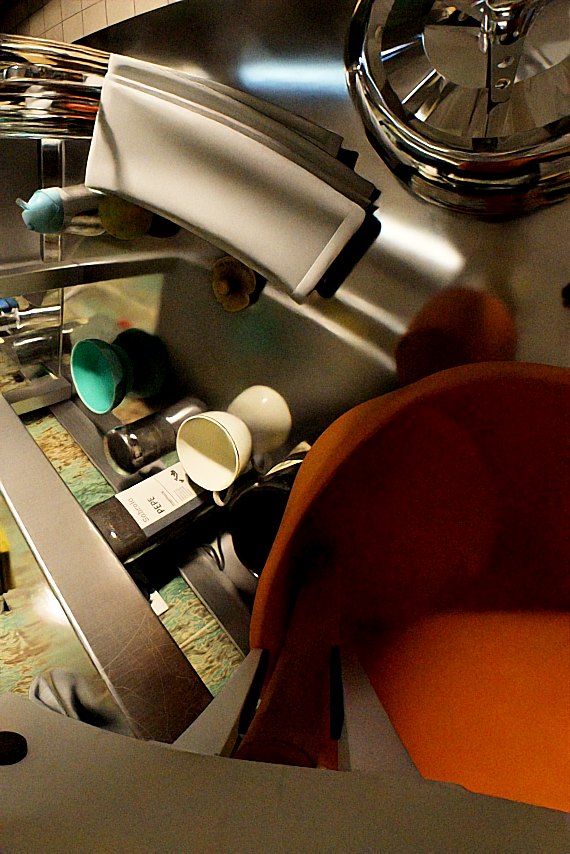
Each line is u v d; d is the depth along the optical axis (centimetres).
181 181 21.4
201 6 14.8
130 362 50.9
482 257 6.3
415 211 9.6
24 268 55.1
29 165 89.2
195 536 45.3
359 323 17.5
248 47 14.3
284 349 25.9
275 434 29.1
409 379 13.9
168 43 21.0
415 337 12.7
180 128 18.0
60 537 17.0
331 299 19.6
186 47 19.6
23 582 22.0
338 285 18.5
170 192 22.5
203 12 15.2
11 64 20.7
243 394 32.3
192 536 45.6
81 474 60.1
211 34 16.3
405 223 10.7
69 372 72.0
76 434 66.0
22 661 35.8
